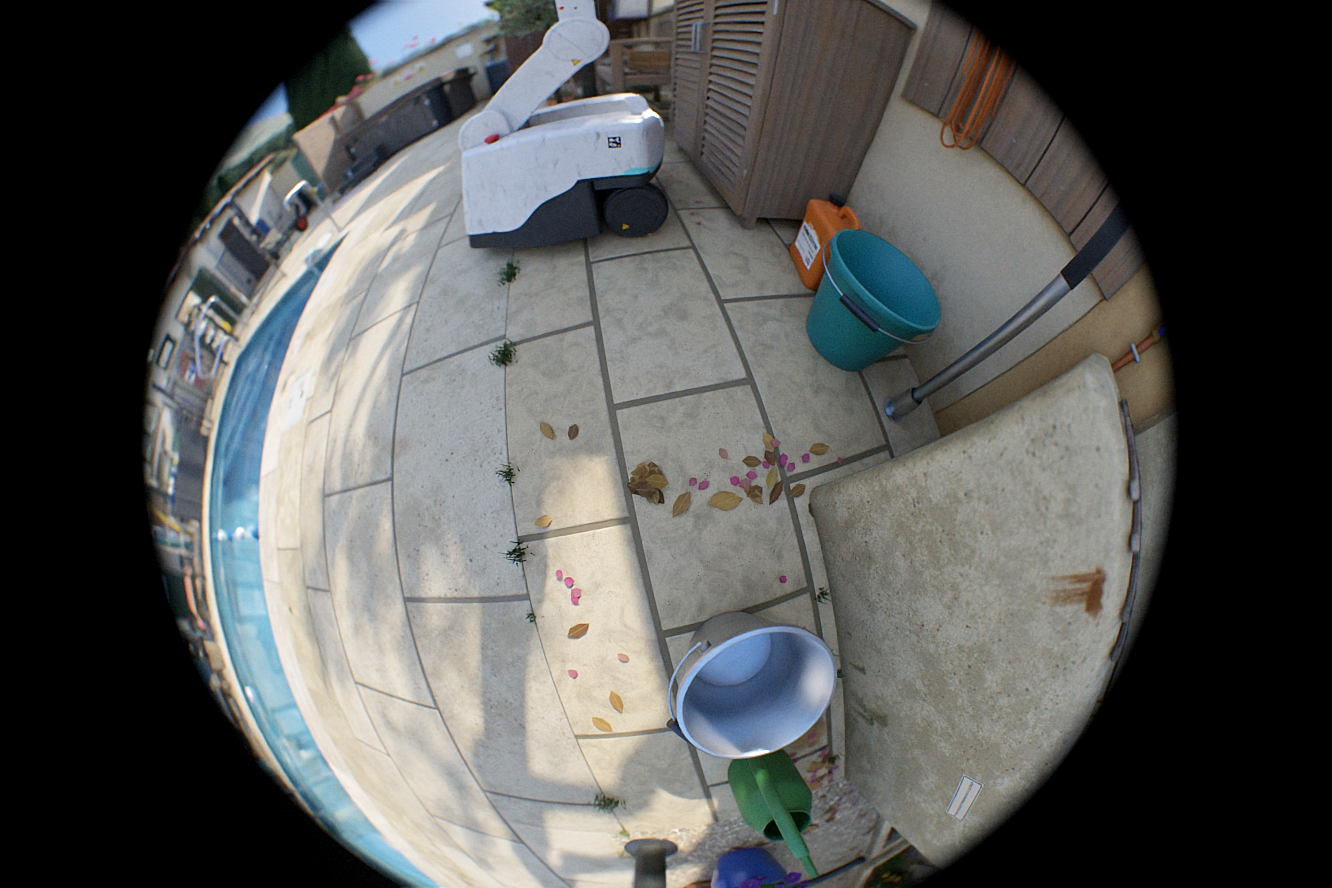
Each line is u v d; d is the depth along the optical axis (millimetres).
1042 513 100
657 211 689
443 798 249
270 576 398
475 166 469
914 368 666
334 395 641
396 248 870
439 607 481
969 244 341
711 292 717
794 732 266
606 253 763
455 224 874
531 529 543
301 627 371
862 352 552
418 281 771
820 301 571
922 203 413
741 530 547
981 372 433
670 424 610
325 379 661
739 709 366
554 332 680
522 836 233
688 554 534
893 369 664
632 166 525
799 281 742
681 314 693
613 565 526
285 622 351
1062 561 67
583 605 501
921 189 390
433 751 330
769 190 651
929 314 452
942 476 231
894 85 217
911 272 479
